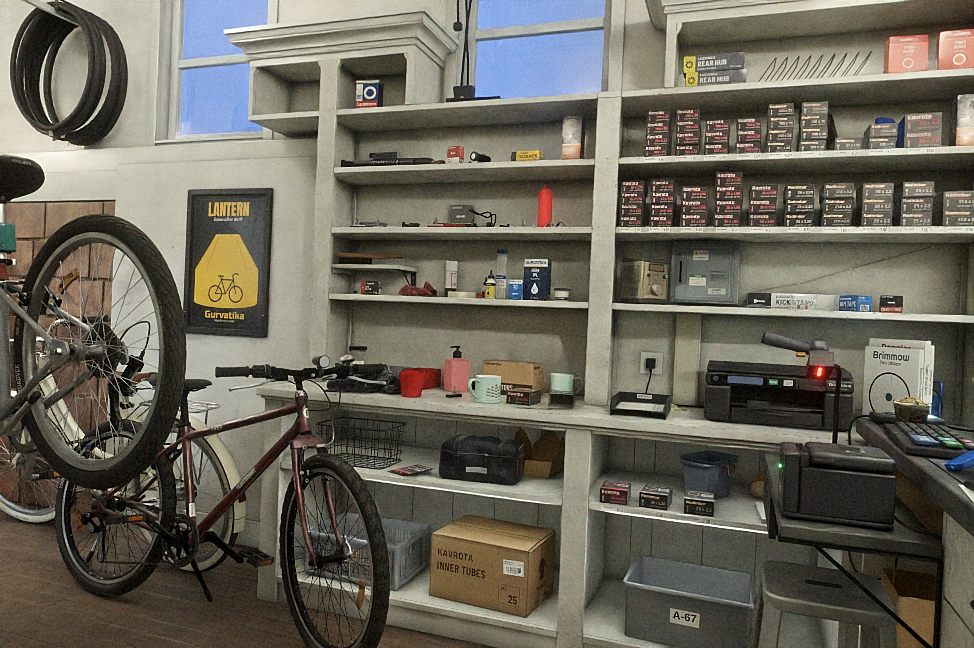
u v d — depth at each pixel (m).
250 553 2.594
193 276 3.398
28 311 1.827
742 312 2.389
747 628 2.150
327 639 2.395
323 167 2.939
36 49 3.721
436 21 2.806
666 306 2.473
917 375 2.125
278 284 3.245
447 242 3.045
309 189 3.193
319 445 2.339
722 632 2.174
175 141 3.548
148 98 3.605
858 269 2.513
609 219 2.538
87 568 2.726
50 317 3.743
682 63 2.720
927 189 2.222
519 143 2.939
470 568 2.483
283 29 2.929
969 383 2.323
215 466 2.781
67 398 3.685
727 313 2.407
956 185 2.414
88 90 3.435
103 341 1.718
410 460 2.801
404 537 2.878
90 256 3.651
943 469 1.288
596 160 2.555
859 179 2.513
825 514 1.325
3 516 3.571
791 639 2.322
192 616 2.526
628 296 2.555
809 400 2.272
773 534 1.647
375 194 3.164
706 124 2.449
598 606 2.522
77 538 3.292
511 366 2.737
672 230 2.468
